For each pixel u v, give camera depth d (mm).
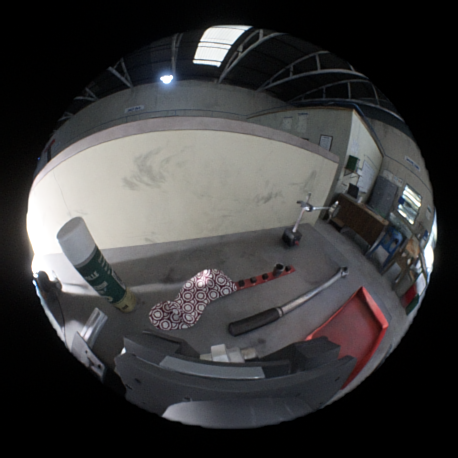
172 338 53
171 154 294
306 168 456
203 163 339
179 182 348
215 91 3647
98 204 277
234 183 408
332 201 2363
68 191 194
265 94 4220
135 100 2722
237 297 305
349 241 2026
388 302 791
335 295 302
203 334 219
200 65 2149
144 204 345
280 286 338
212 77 2960
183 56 1448
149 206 355
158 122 230
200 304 276
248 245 471
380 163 2369
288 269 369
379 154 2073
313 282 349
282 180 458
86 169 202
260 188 450
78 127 1817
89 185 232
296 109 2365
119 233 360
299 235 459
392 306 695
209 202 420
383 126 1507
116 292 179
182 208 399
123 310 202
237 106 4347
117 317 194
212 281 303
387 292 941
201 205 416
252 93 4025
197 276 333
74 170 178
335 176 2079
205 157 330
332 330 209
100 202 277
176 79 2765
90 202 259
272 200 500
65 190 184
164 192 349
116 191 286
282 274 368
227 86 3589
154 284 299
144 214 362
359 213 1754
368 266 1456
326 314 255
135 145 241
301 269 393
